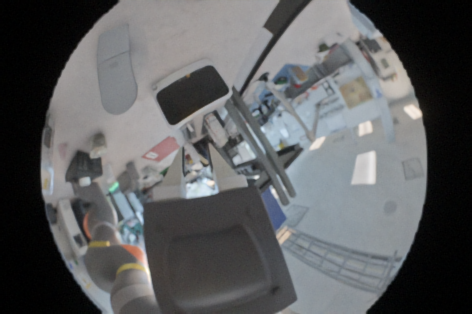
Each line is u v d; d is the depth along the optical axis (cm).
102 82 6.1
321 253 94.2
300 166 373.9
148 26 7.2
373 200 78.8
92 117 12.8
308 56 48.8
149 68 17.7
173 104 25.7
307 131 64.6
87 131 13.4
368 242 48.5
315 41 31.3
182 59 22.1
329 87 173.6
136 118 29.6
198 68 26.2
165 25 9.5
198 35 16.9
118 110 10.7
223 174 9.6
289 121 358.6
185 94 26.2
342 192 148.8
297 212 197.5
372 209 72.2
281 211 75.1
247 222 6.0
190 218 5.6
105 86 6.9
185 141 84.5
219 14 12.5
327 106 210.9
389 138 84.2
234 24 17.2
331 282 50.1
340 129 215.2
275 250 5.1
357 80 105.6
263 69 49.9
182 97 26.1
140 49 11.1
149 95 26.0
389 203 46.5
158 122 41.9
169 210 5.6
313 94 232.6
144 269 12.8
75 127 8.1
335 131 231.8
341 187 159.6
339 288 36.0
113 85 8.0
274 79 69.1
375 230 49.1
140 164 61.4
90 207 104.8
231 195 6.8
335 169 215.2
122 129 27.5
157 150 63.6
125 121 26.1
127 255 14.1
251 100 90.3
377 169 99.9
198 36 17.2
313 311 31.5
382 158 97.2
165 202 5.8
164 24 9.1
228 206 6.4
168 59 19.2
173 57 19.6
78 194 18.7
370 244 44.0
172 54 18.5
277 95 58.5
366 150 156.4
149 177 95.8
